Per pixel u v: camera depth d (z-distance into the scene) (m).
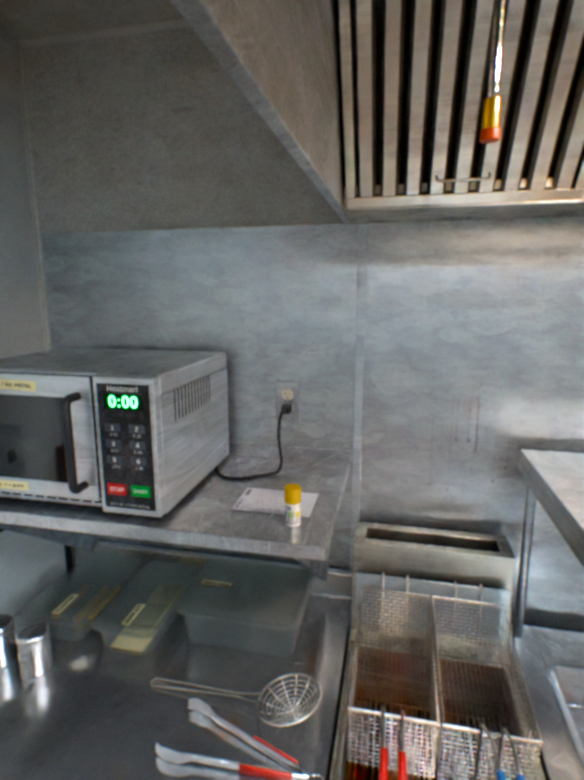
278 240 1.313
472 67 0.840
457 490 1.337
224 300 1.378
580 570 1.307
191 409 1.135
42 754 0.953
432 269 1.243
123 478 1.006
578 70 0.842
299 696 1.090
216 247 1.354
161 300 1.419
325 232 1.283
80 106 1.364
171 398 1.031
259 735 0.994
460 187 0.990
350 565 1.447
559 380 1.228
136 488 1.002
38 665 1.142
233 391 1.424
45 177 1.427
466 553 1.205
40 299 1.491
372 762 0.956
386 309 1.287
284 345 1.365
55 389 1.000
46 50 1.355
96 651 1.227
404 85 0.903
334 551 1.452
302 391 1.379
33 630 1.149
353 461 1.384
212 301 1.386
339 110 0.938
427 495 1.358
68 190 1.419
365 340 1.314
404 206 1.037
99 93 1.345
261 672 1.159
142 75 1.311
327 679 1.138
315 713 1.046
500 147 0.929
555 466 1.094
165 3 1.189
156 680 1.135
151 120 1.329
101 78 1.336
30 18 1.254
